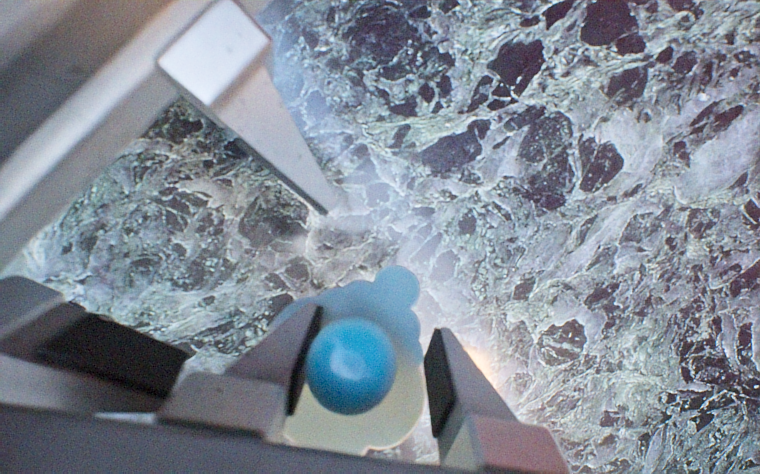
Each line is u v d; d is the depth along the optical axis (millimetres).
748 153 267
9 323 55
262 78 58
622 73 247
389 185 236
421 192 239
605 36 242
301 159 65
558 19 236
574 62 241
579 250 259
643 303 272
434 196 240
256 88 58
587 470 284
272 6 213
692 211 267
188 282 227
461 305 253
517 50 235
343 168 230
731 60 256
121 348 67
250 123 59
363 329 69
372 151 231
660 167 259
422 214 241
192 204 221
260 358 66
